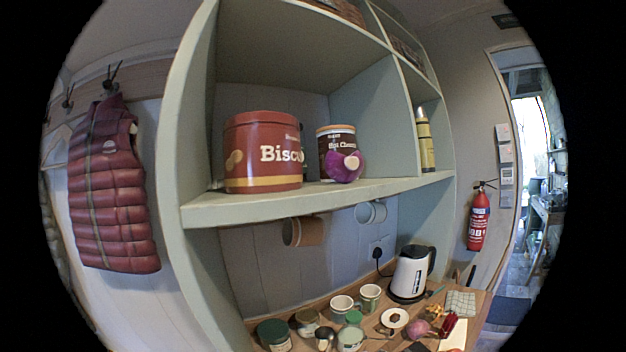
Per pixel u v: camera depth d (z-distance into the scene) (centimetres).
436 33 52.0
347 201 17.9
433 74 44.9
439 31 49.3
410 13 49.3
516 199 28.2
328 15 19.1
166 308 24.8
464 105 53.8
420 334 20.8
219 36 20.7
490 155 44.0
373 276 59.2
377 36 29.3
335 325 38.3
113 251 15.5
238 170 19.2
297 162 22.5
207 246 19.4
